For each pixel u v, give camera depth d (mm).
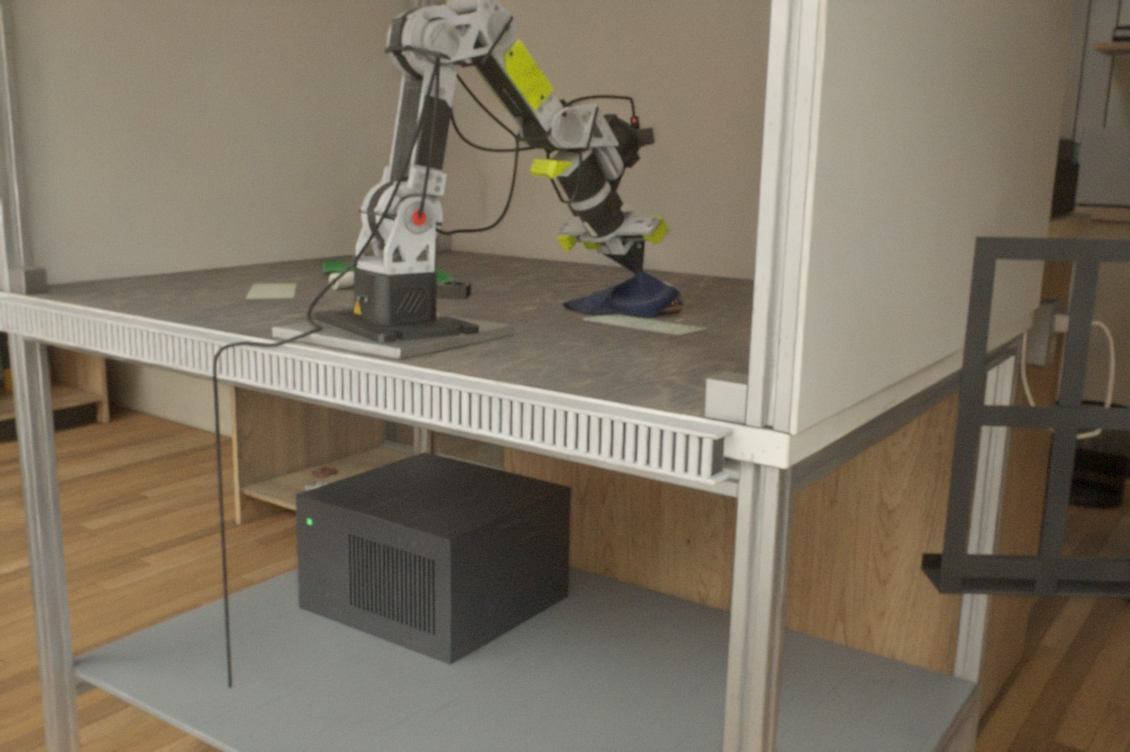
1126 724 2064
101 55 1656
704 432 896
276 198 1973
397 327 1215
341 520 1846
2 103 1512
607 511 2246
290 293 1599
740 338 1318
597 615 1951
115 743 1924
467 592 1762
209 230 1863
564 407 974
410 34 1188
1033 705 2127
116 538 2891
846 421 999
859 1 862
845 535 1940
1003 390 1637
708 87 1881
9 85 1508
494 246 2210
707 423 925
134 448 3713
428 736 1544
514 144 2138
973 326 785
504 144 2152
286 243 2008
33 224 1605
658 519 2173
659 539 2180
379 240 1247
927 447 1825
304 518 1901
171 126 1773
